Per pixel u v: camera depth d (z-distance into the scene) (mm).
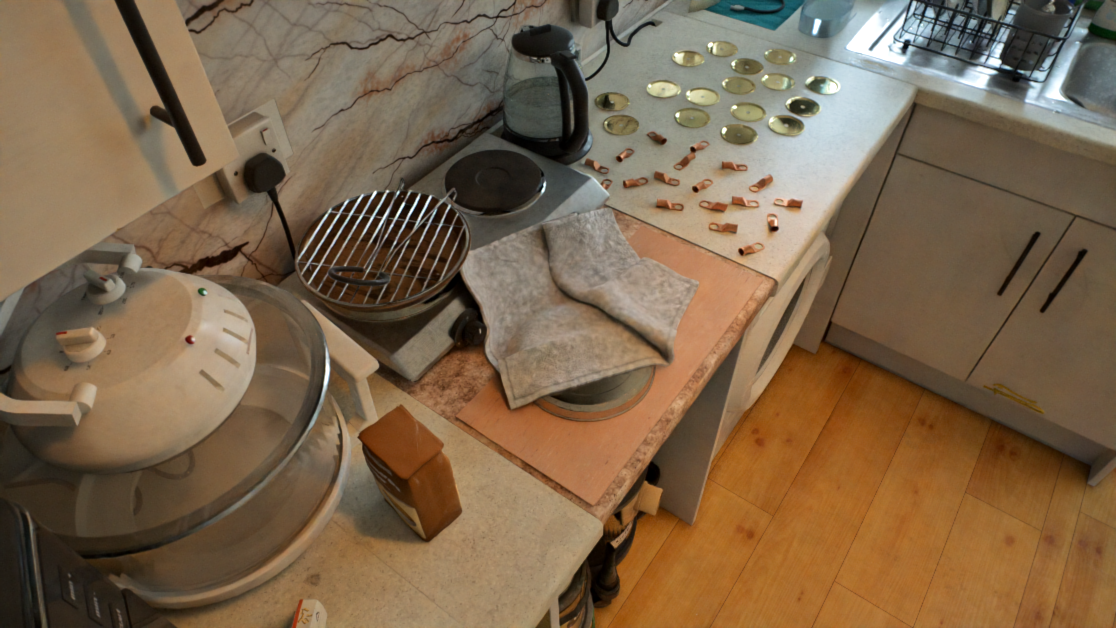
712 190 1219
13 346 790
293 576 778
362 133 1088
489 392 937
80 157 452
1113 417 1661
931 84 1441
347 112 1045
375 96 1076
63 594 435
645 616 1625
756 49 1549
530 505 831
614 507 853
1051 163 1404
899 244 1729
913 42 1514
